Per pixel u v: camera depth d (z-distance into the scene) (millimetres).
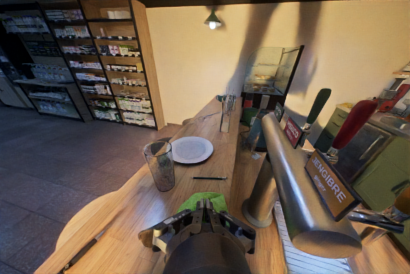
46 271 227
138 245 264
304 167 220
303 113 2256
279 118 393
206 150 542
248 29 1861
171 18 2019
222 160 509
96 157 2015
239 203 511
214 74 2285
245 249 130
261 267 351
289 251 365
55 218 1235
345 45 1705
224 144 611
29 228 1155
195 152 538
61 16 2122
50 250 1031
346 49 1722
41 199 1391
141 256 250
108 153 2113
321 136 2324
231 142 629
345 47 1714
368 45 1655
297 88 2086
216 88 2402
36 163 1848
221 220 183
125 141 2443
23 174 1670
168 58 2337
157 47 2287
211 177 423
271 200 379
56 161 1901
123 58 2525
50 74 2931
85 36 2212
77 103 2875
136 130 2842
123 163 1926
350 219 182
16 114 3308
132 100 2733
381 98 1757
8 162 1842
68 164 1859
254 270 345
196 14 1919
